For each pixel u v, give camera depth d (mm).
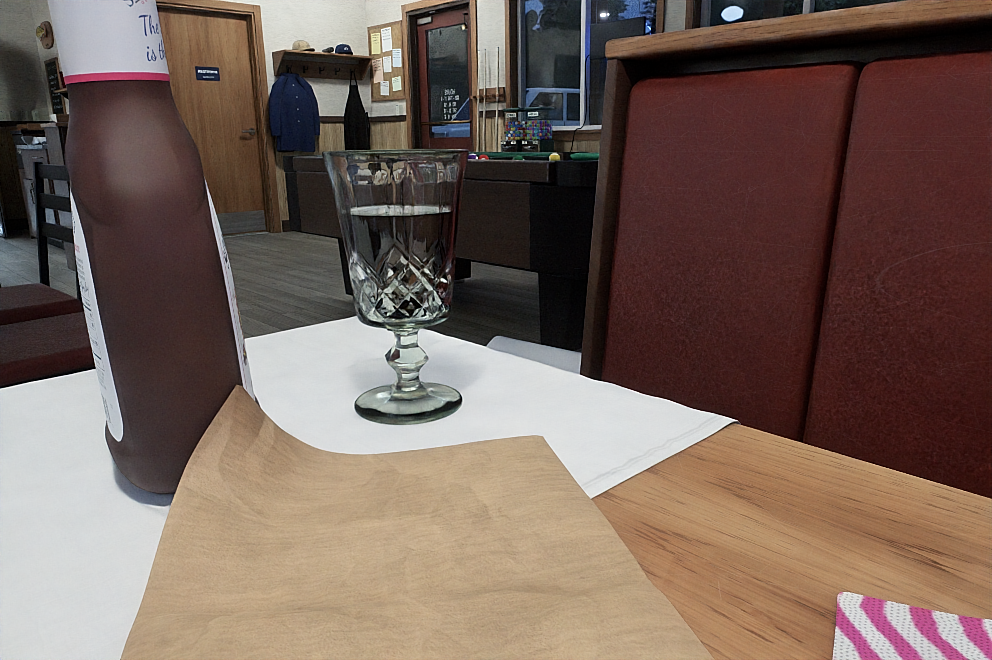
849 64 743
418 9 6961
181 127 313
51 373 1539
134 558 276
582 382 464
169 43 6415
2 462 360
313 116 7255
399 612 231
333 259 5643
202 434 307
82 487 333
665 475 339
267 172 7151
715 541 284
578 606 229
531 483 320
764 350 814
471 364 507
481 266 5249
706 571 264
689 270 876
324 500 315
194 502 281
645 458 356
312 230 3888
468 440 379
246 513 291
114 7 289
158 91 308
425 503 309
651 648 214
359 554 273
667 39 851
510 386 461
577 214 2582
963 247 666
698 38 822
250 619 223
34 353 1545
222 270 308
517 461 339
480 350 535
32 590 257
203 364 301
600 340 988
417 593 249
